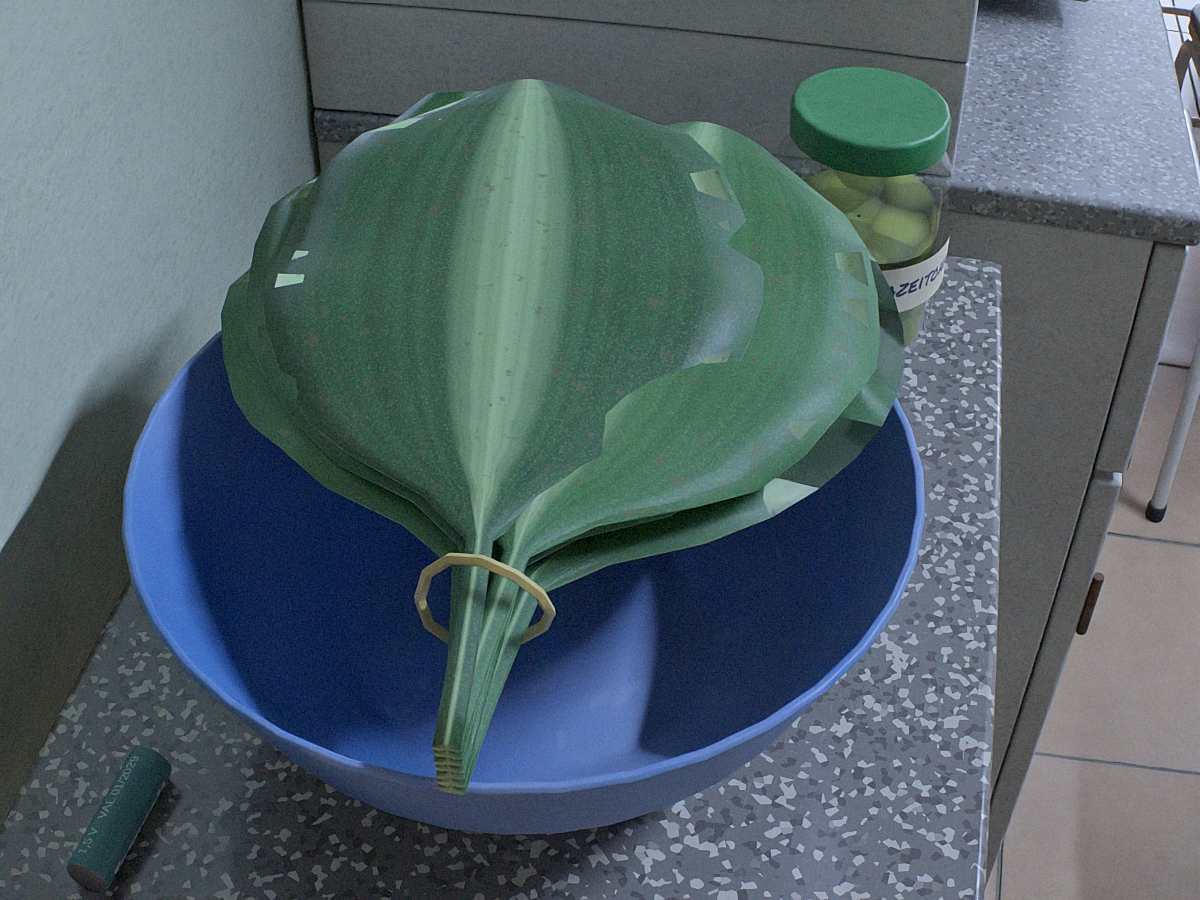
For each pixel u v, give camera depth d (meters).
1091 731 1.560
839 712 0.515
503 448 0.434
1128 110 0.763
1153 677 1.610
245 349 0.496
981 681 0.524
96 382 0.581
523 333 0.465
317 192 0.522
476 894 0.465
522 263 0.485
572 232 0.496
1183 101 2.499
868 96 0.599
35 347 0.530
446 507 0.420
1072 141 0.740
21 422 0.527
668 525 0.442
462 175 0.517
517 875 0.470
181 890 0.464
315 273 0.491
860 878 0.468
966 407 0.627
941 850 0.474
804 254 0.506
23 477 0.533
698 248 0.500
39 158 0.513
